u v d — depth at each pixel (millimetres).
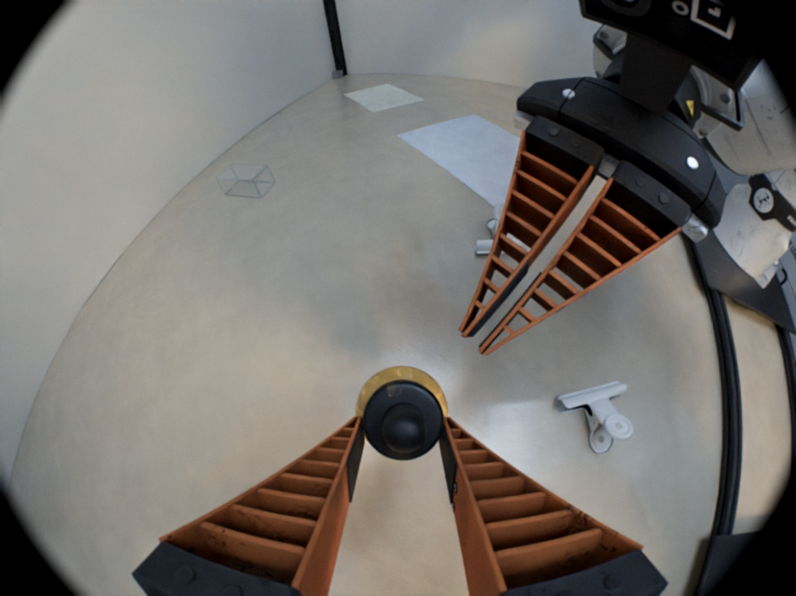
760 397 156
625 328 246
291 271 325
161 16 257
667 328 237
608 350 236
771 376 162
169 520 171
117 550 137
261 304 302
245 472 203
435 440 107
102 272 364
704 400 183
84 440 207
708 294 244
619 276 282
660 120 73
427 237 336
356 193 397
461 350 255
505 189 379
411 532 173
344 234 351
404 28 629
